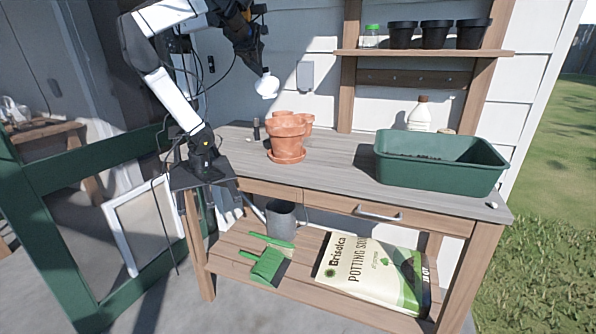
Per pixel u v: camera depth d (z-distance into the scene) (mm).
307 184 840
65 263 1083
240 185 983
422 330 1022
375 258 1204
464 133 1075
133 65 608
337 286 1132
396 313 1087
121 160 1225
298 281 1236
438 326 925
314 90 1280
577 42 10003
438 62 1056
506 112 1043
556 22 886
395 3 1019
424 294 1053
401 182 784
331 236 1404
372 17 1072
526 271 1613
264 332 1282
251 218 1678
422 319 1050
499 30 903
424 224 778
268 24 1234
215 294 1478
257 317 1352
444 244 1382
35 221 968
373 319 1064
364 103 1227
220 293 1483
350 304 1126
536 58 945
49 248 1023
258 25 850
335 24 1131
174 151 1021
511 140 1072
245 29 787
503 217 664
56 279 1063
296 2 1146
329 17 1129
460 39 891
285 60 1277
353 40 1079
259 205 1750
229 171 847
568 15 865
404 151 969
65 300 1107
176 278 1580
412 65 1092
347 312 1093
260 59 963
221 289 1507
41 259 1005
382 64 1131
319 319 1340
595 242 1805
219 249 1431
